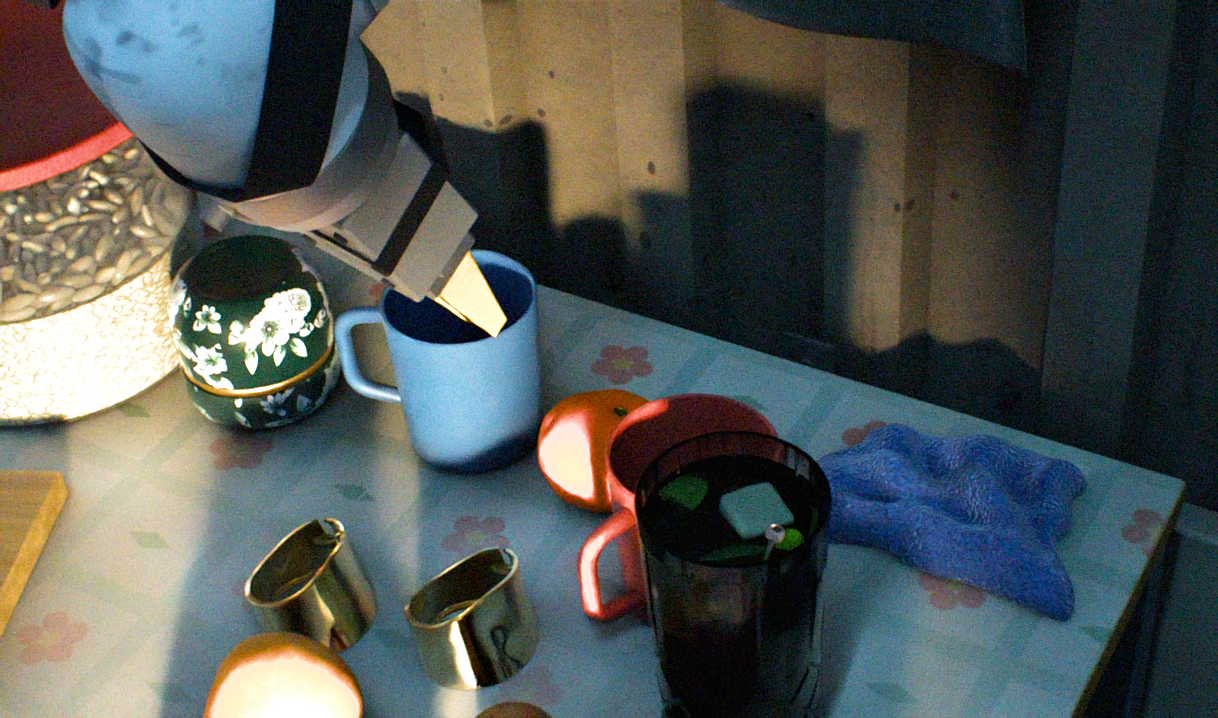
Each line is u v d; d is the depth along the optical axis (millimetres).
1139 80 911
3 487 1027
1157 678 1130
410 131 745
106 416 1093
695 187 1095
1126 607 941
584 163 1153
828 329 1101
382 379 1102
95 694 938
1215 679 1108
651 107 1071
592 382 1089
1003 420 1105
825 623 942
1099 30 906
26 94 1031
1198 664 1108
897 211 1027
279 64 635
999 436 1034
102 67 626
